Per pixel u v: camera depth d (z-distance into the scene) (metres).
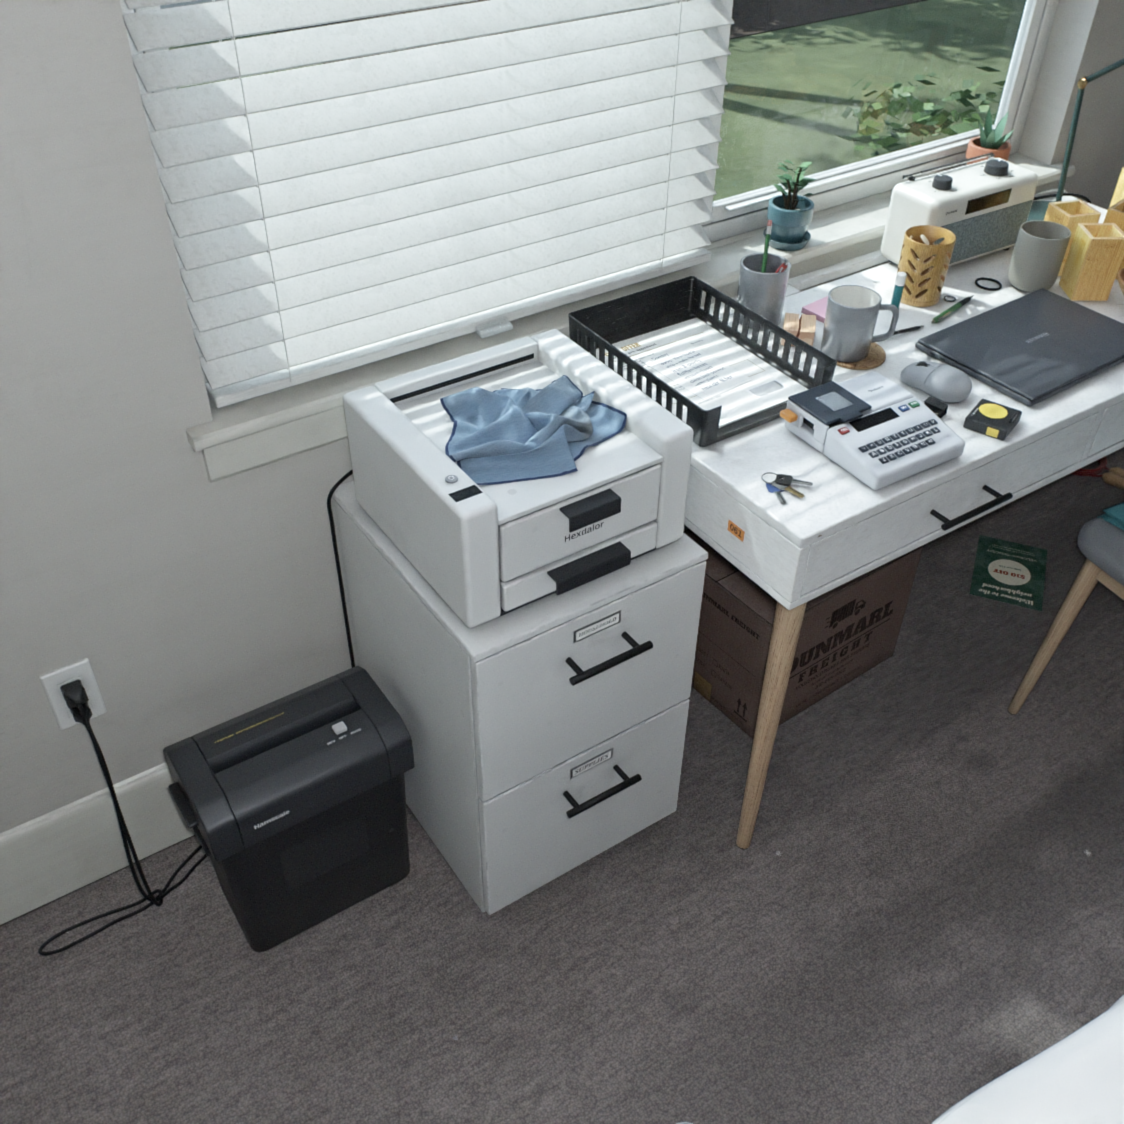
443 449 1.519
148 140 1.328
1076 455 1.772
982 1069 1.683
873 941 1.843
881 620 2.228
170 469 1.582
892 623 2.266
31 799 1.763
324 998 1.757
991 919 1.877
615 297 1.877
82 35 1.232
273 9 1.350
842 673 2.249
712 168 1.841
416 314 1.695
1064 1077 0.959
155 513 1.607
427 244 1.656
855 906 1.893
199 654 1.793
